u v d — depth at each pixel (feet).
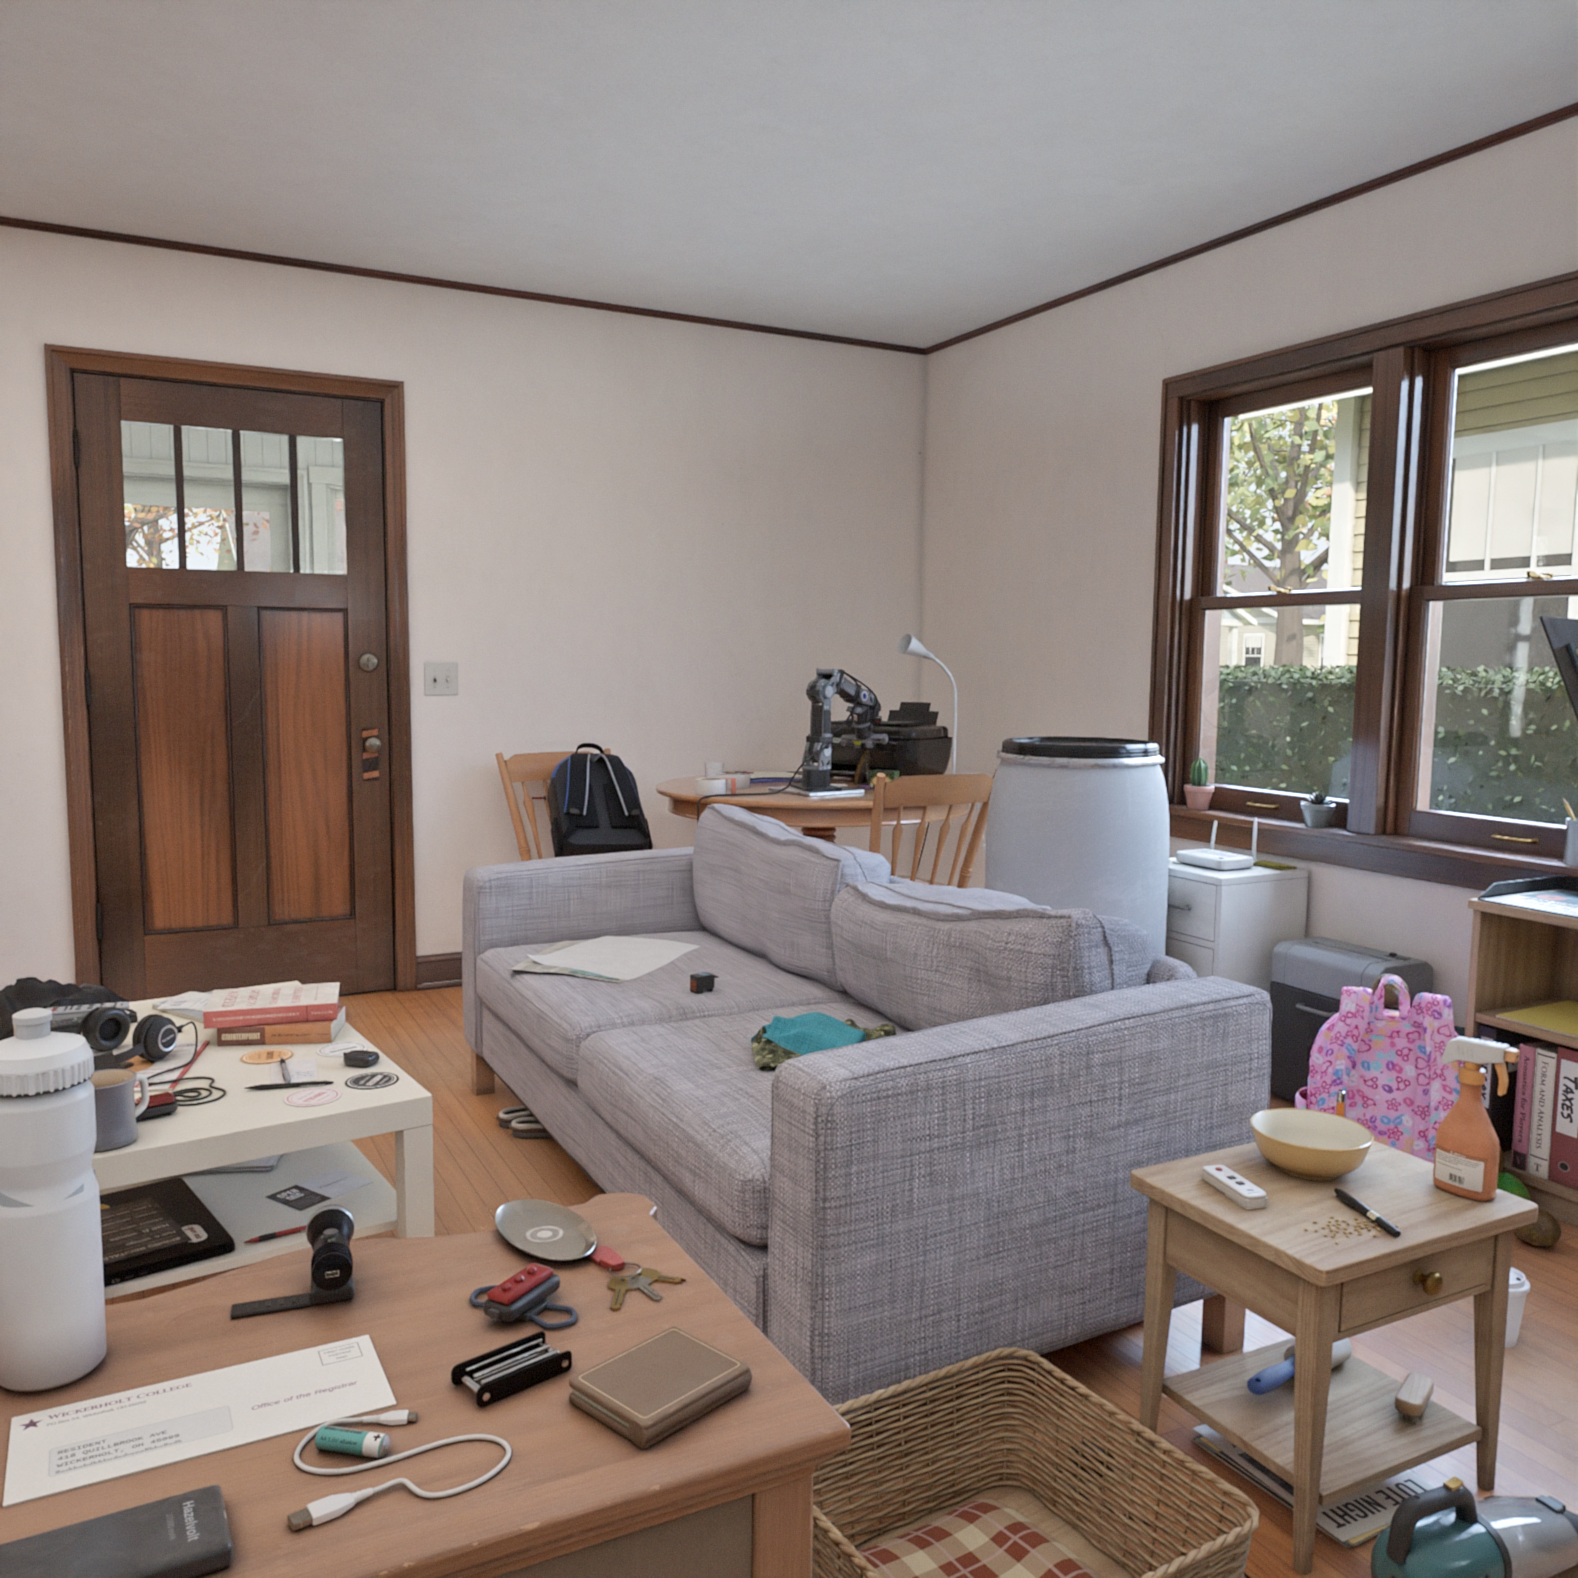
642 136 10.270
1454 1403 6.737
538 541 15.057
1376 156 10.529
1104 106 9.633
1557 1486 6.063
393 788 14.535
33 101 9.728
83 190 11.591
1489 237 10.176
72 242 12.628
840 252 13.144
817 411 16.566
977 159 10.673
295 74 9.232
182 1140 6.318
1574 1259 8.388
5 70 9.214
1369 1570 5.488
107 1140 6.154
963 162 10.741
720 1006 9.151
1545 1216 8.472
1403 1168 6.275
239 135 10.328
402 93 9.527
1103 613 14.330
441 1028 13.344
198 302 13.185
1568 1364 7.125
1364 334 11.151
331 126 10.134
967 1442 6.360
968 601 16.590
